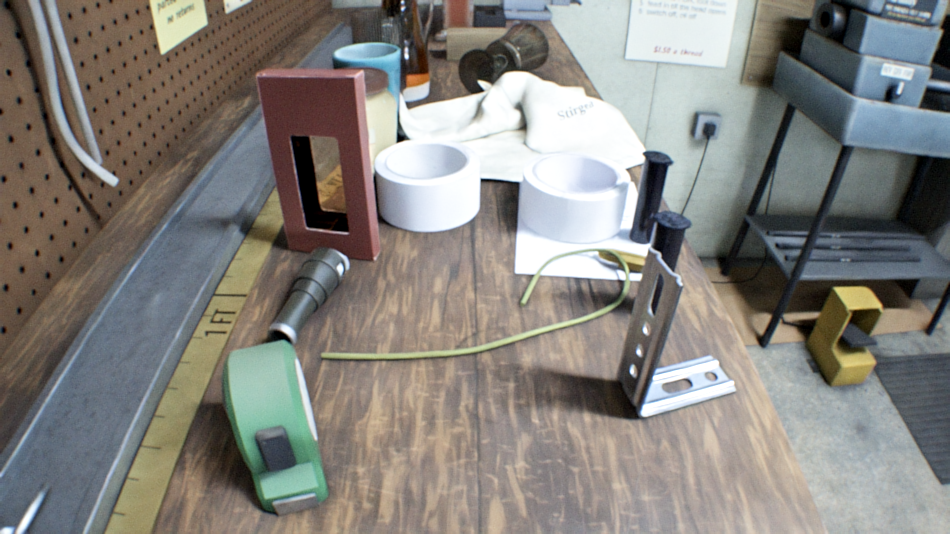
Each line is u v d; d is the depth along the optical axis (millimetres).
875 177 1805
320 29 1214
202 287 407
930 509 1101
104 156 503
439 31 1107
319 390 349
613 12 1489
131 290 420
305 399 285
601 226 480
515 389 353
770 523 266
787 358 1588
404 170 549
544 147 643
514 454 312
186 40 662
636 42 1536
